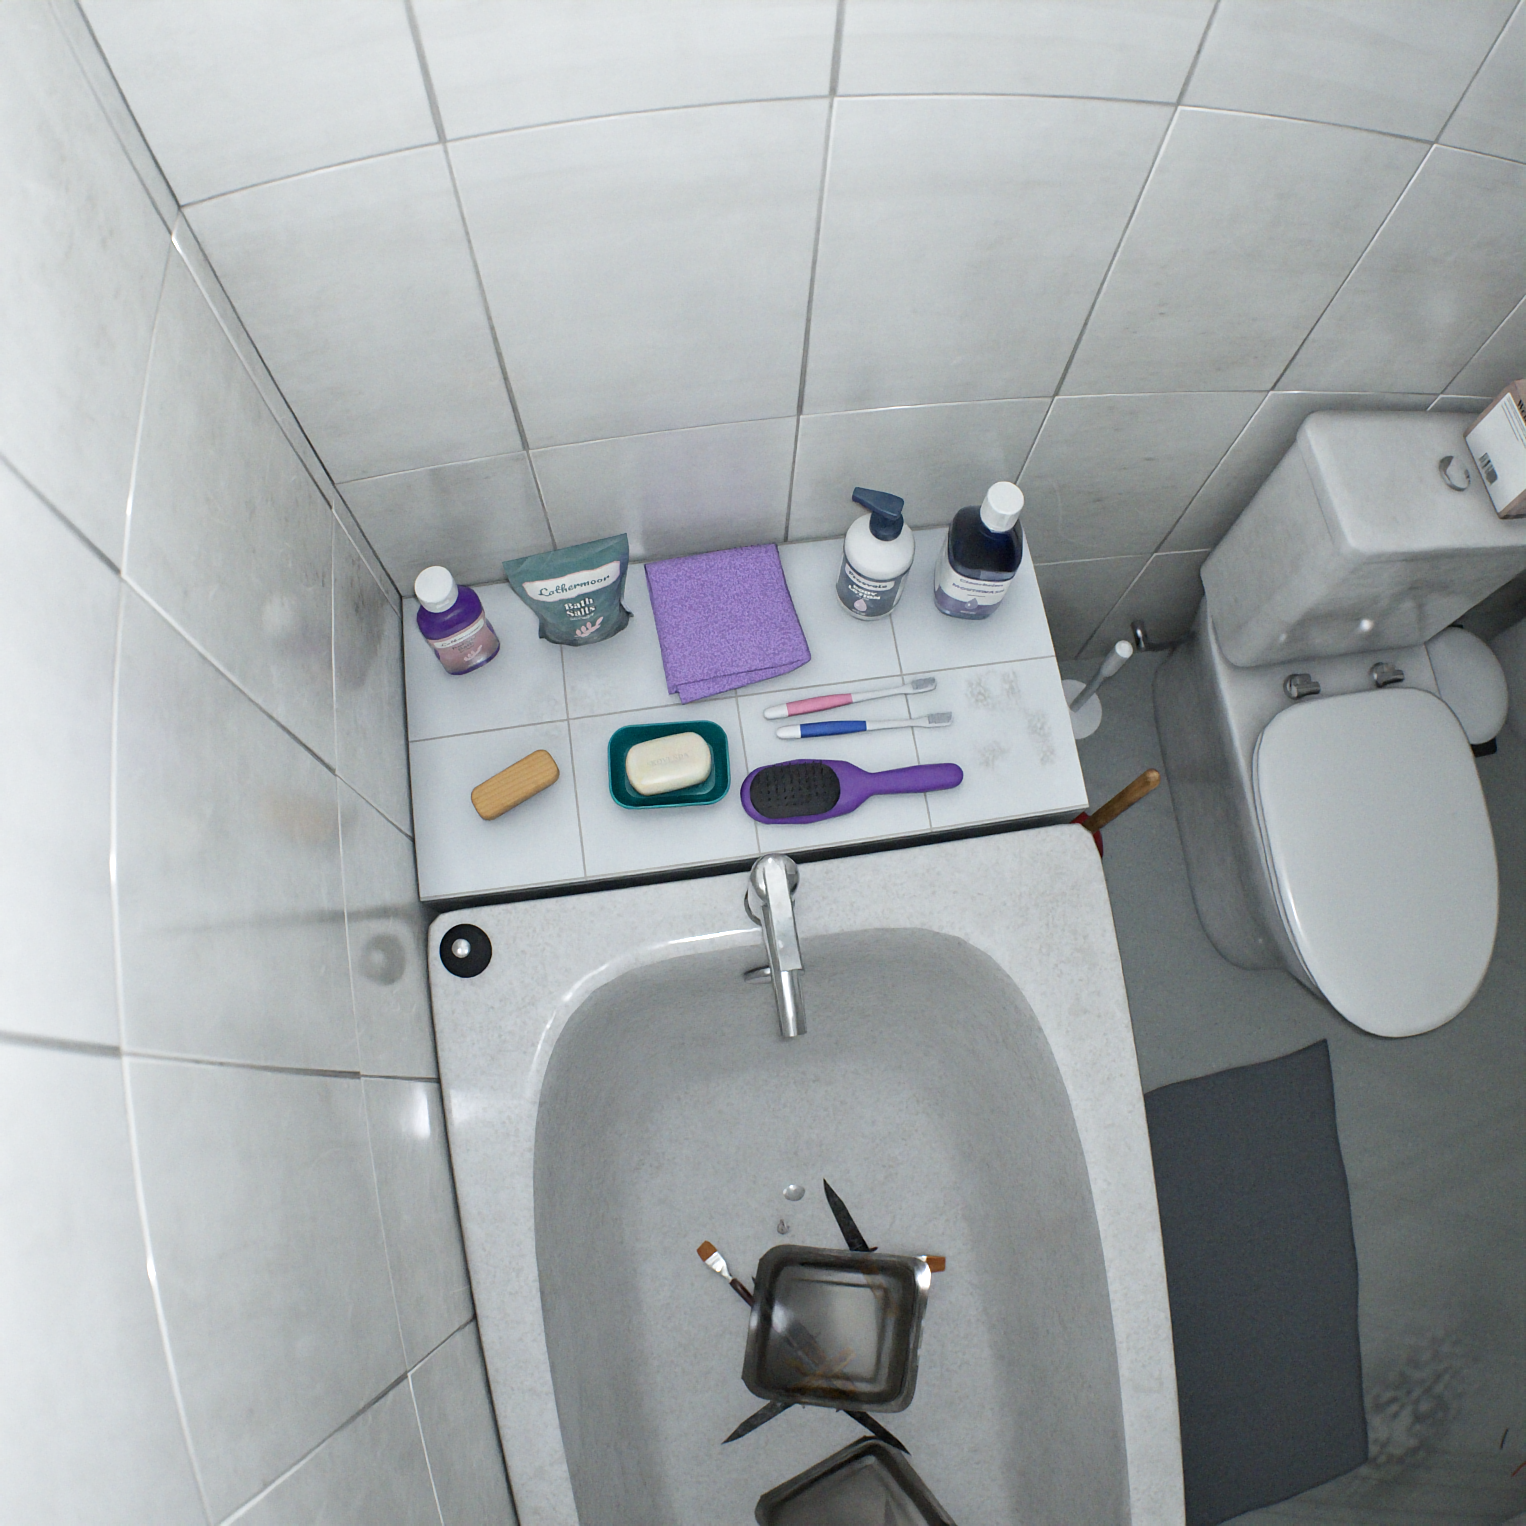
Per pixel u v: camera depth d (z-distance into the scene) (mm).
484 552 1205
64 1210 392
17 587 435
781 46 606
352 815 971
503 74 594
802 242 802
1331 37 588
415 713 1225
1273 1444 1475
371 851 1017
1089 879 1189
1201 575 1421
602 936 1163
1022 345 967
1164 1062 1668
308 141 608
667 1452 1371
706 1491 1361
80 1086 434
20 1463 292
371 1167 845
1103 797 1784
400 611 1259
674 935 1165
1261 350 995
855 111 671
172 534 628
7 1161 359
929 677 1247
